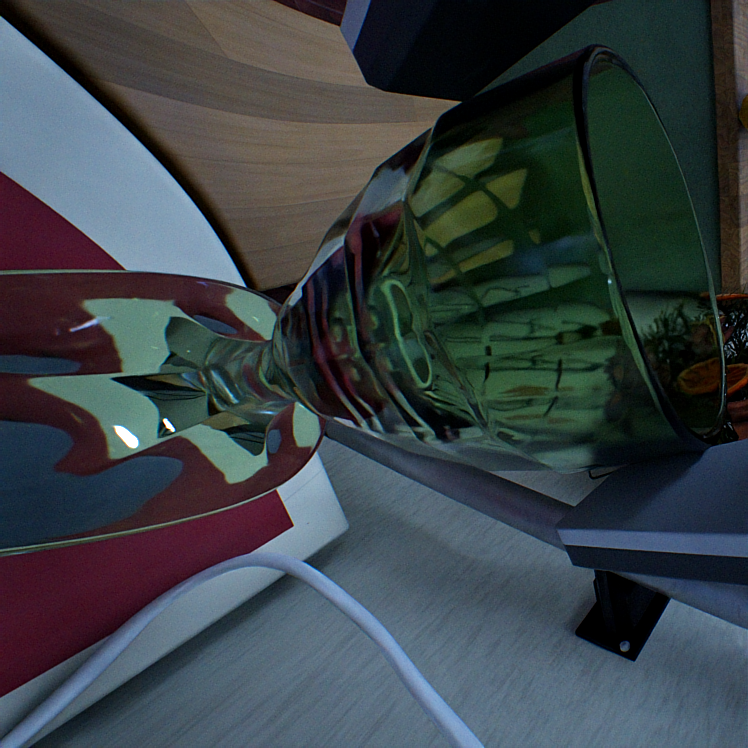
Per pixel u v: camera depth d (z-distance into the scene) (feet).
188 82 1.537
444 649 0.884
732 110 2.159
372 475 1.439
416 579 1.049
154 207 0.810
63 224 0.771
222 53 1.588
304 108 1.731
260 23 1.655
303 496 1.013
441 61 0.234
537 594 0.993
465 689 0.812
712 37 2.079
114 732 0.922
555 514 0.919
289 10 1.713
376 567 1.089
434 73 0.241
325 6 3.123
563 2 0.227
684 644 0.861
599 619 0.911
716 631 0.879
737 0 2.016
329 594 0.743
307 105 1.738
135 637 0.887
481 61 0.248
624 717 0.749
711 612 0.773
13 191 0.756
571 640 0.887
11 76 0.764
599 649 0.865
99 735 0.927
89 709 0.969
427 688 0.653
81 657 0.864
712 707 0.751
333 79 1.804
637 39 2.280
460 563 1.088
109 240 0.788
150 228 0.808
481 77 0.263
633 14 2.241
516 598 0.987
